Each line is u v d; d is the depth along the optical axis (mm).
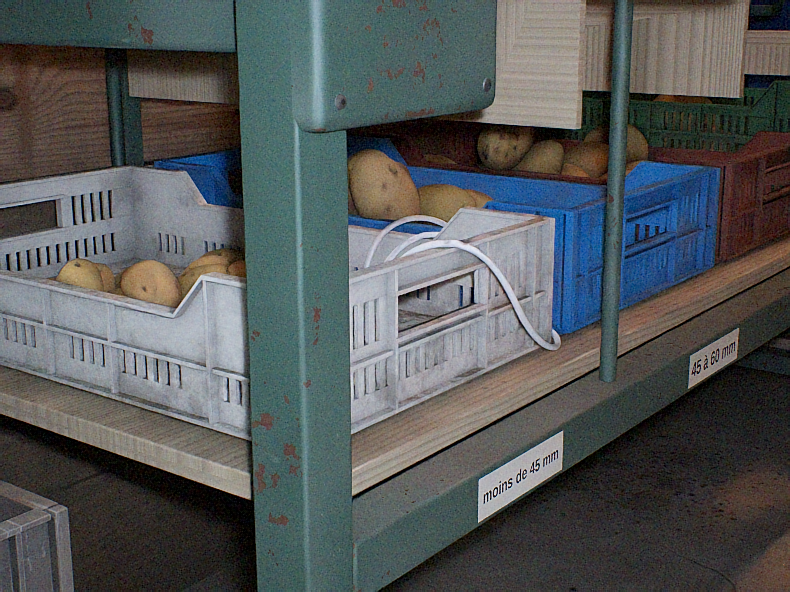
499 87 935
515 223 928
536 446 809
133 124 1216
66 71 1228
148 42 655
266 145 581
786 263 1296
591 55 1243
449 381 838
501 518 1677
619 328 1007
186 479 1458
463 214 956
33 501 579
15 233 1209
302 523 620
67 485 1318
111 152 1237
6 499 585
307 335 596
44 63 1205
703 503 1724
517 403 861
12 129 1187
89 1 677
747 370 2326
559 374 907
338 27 557
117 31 668
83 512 1334
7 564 558
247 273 607
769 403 2140
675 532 1632
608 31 1225
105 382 827
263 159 584
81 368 841
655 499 1737
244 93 583
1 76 1168
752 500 1734
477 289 855
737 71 1151
